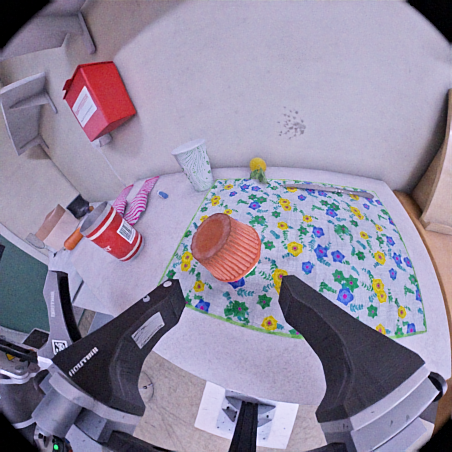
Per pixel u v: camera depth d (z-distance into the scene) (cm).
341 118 17.2
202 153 24.3
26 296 40.2
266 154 30.8
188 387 56.4
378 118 12.9
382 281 10.8
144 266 20.9
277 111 21.4
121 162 45.0
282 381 8.2
